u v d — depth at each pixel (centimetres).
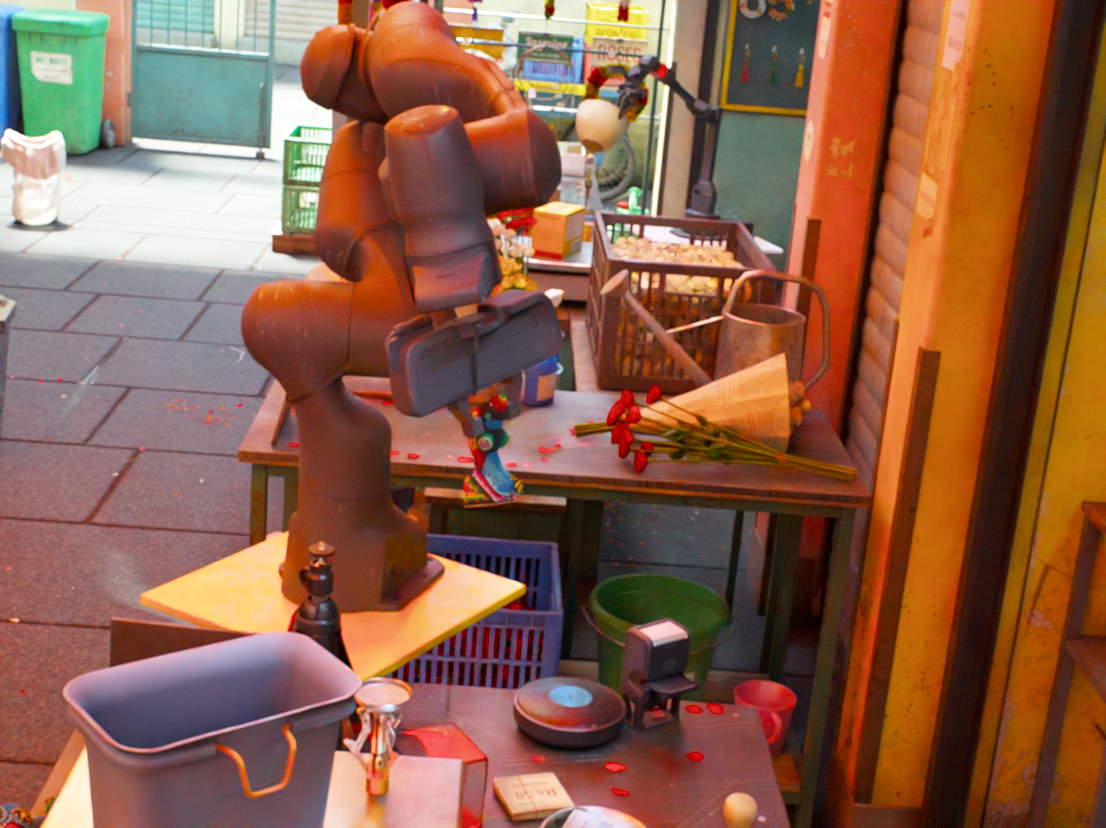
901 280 366.6
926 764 301.2
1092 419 282.3
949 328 277.0
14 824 142.2
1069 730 299.8
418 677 311.6
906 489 285.1
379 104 184.5
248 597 196.0
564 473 288.7
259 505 291.3
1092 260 274.1
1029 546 289.4
